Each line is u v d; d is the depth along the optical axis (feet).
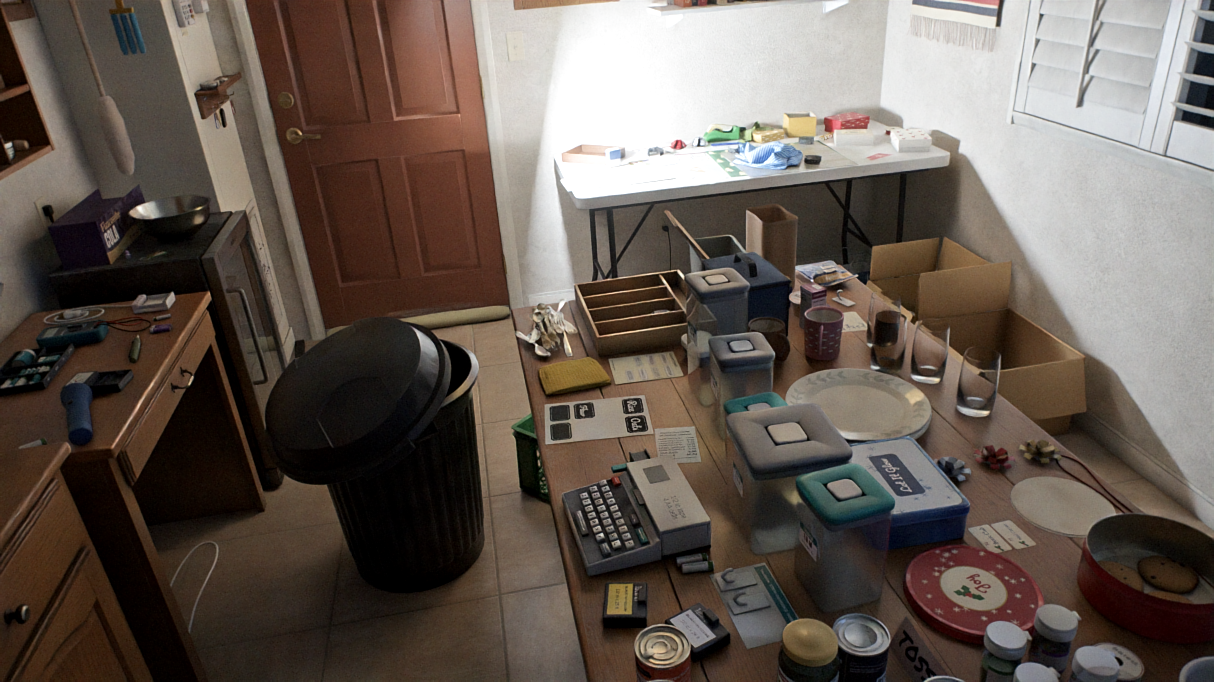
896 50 12.030
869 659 3.339
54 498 5.022
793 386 5.448
